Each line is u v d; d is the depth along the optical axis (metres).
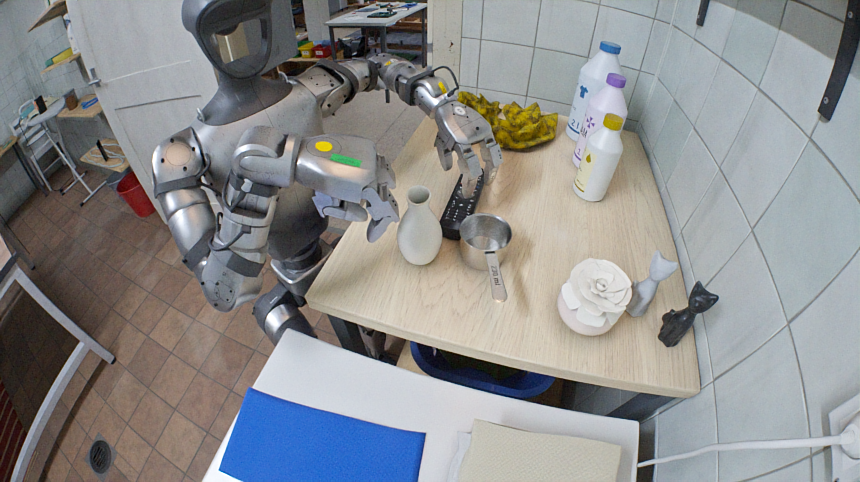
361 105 2.951
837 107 0.177
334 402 0.415
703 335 0.404
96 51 1.002
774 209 0.295
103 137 1.891
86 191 2.160
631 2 0.661
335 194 0.338
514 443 0.334
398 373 0.448
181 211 0.364
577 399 0.887
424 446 0.377
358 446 0.372
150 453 0.922
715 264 0.417
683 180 0.570
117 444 0.904
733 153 0.402
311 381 0.434
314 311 1.467
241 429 0.372
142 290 1.487
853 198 0.160
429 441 0.382
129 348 1.239
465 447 0.354
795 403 0.187
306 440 0.372
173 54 1.060
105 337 1.256
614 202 0.634
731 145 0.410
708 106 0.486
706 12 0.468
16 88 1.662
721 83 0.438
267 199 0.347
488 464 0.318
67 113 1.370
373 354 1.243
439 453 0.371
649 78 0.777
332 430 0.384
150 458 0.906
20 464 0.491
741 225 0.365
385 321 0.452
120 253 1.667
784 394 0.208
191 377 1.190
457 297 0.481
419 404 0.417
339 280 0.500
